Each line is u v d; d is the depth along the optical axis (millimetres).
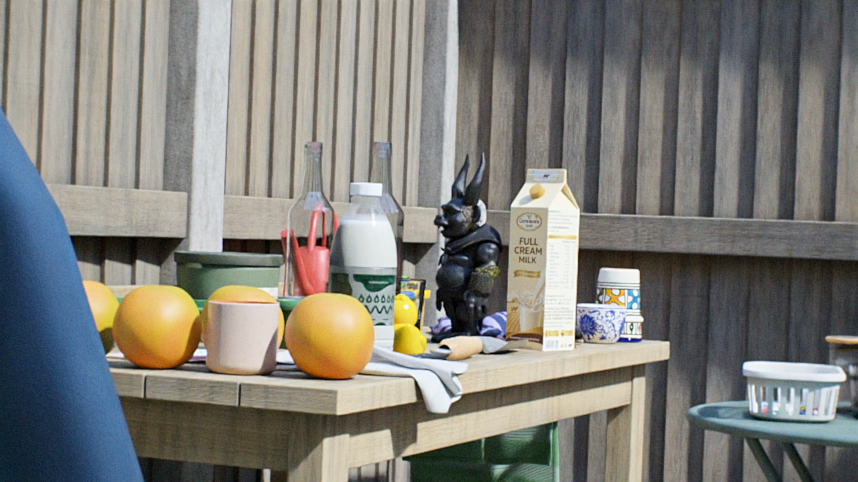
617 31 3832
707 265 3754
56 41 2730
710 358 3742
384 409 2091
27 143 2681
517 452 3141
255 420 1994
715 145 3750
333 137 3575
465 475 3215
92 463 165
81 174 2800
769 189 3697
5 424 164
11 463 164
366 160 3716
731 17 3731
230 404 1961
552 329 2664
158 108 3002
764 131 3701
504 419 2434
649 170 3801
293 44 3416
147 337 2029
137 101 2947
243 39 3241
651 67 3800
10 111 2632
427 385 2085
